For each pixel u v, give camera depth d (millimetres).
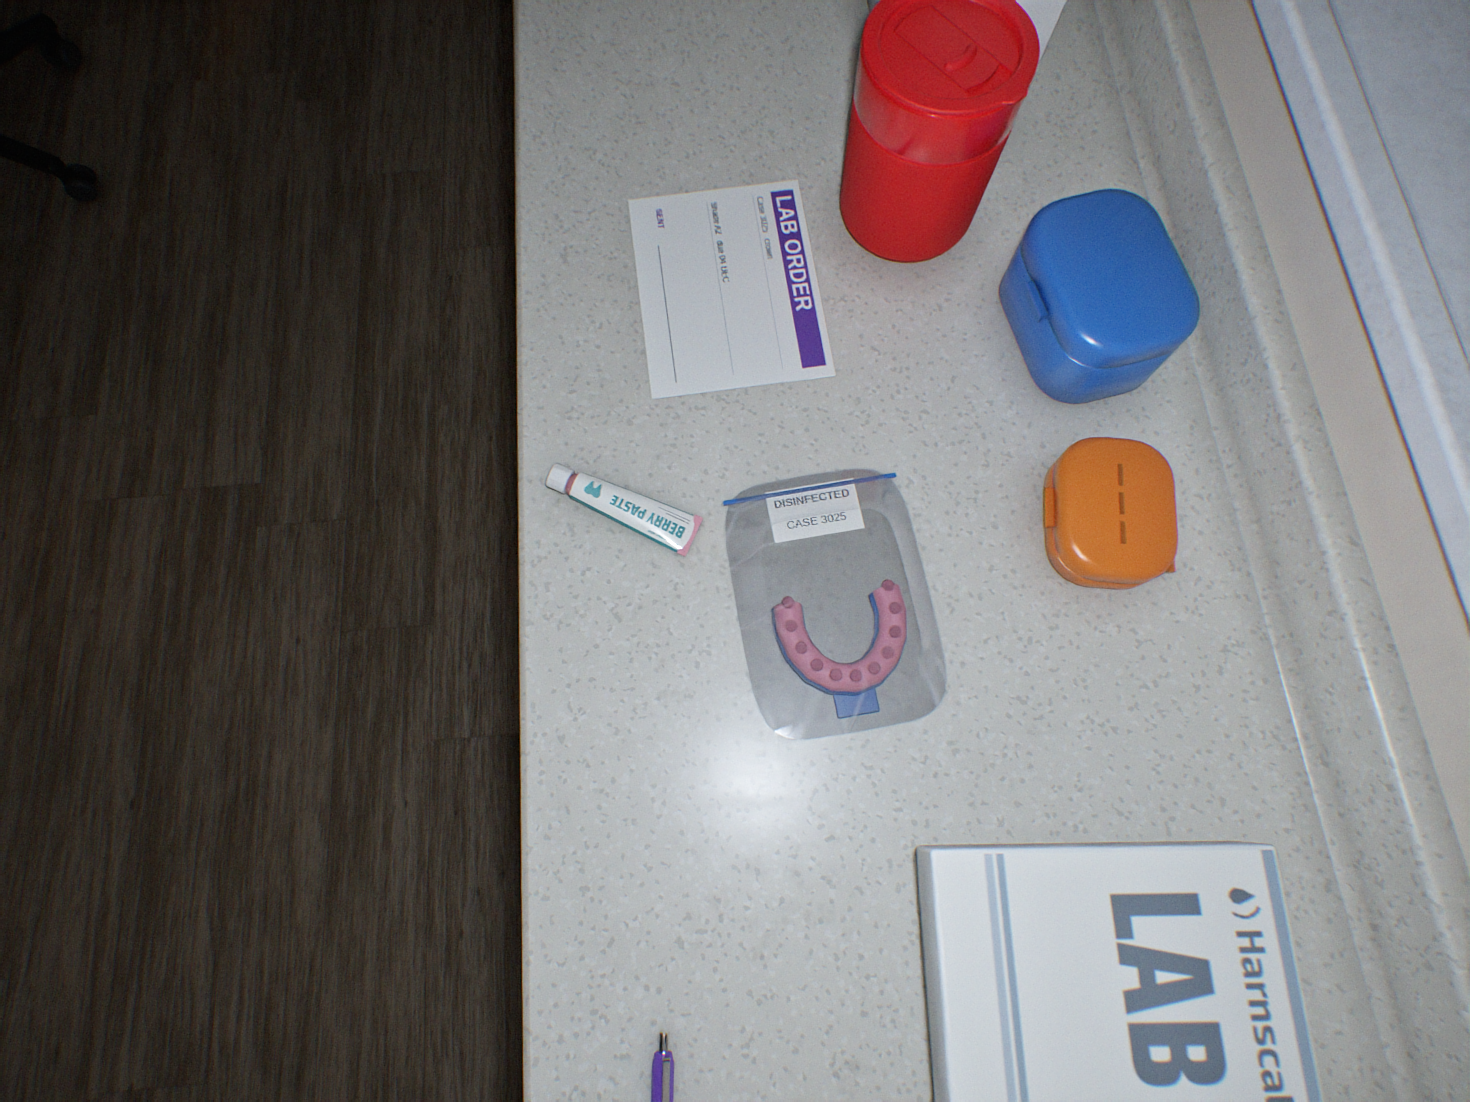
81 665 1308
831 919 389
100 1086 1137
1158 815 401
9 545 1368
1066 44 541
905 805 404
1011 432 461
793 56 540
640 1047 374
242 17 1696
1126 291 415
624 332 482
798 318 482
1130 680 420
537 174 515
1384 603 378
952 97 380
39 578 1351
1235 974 314
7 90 1647
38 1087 1138
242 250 1531
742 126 524
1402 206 345
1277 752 409
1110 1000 311
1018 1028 309
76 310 1497
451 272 1512
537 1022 378
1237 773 406
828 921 389
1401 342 331
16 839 1233
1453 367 323
